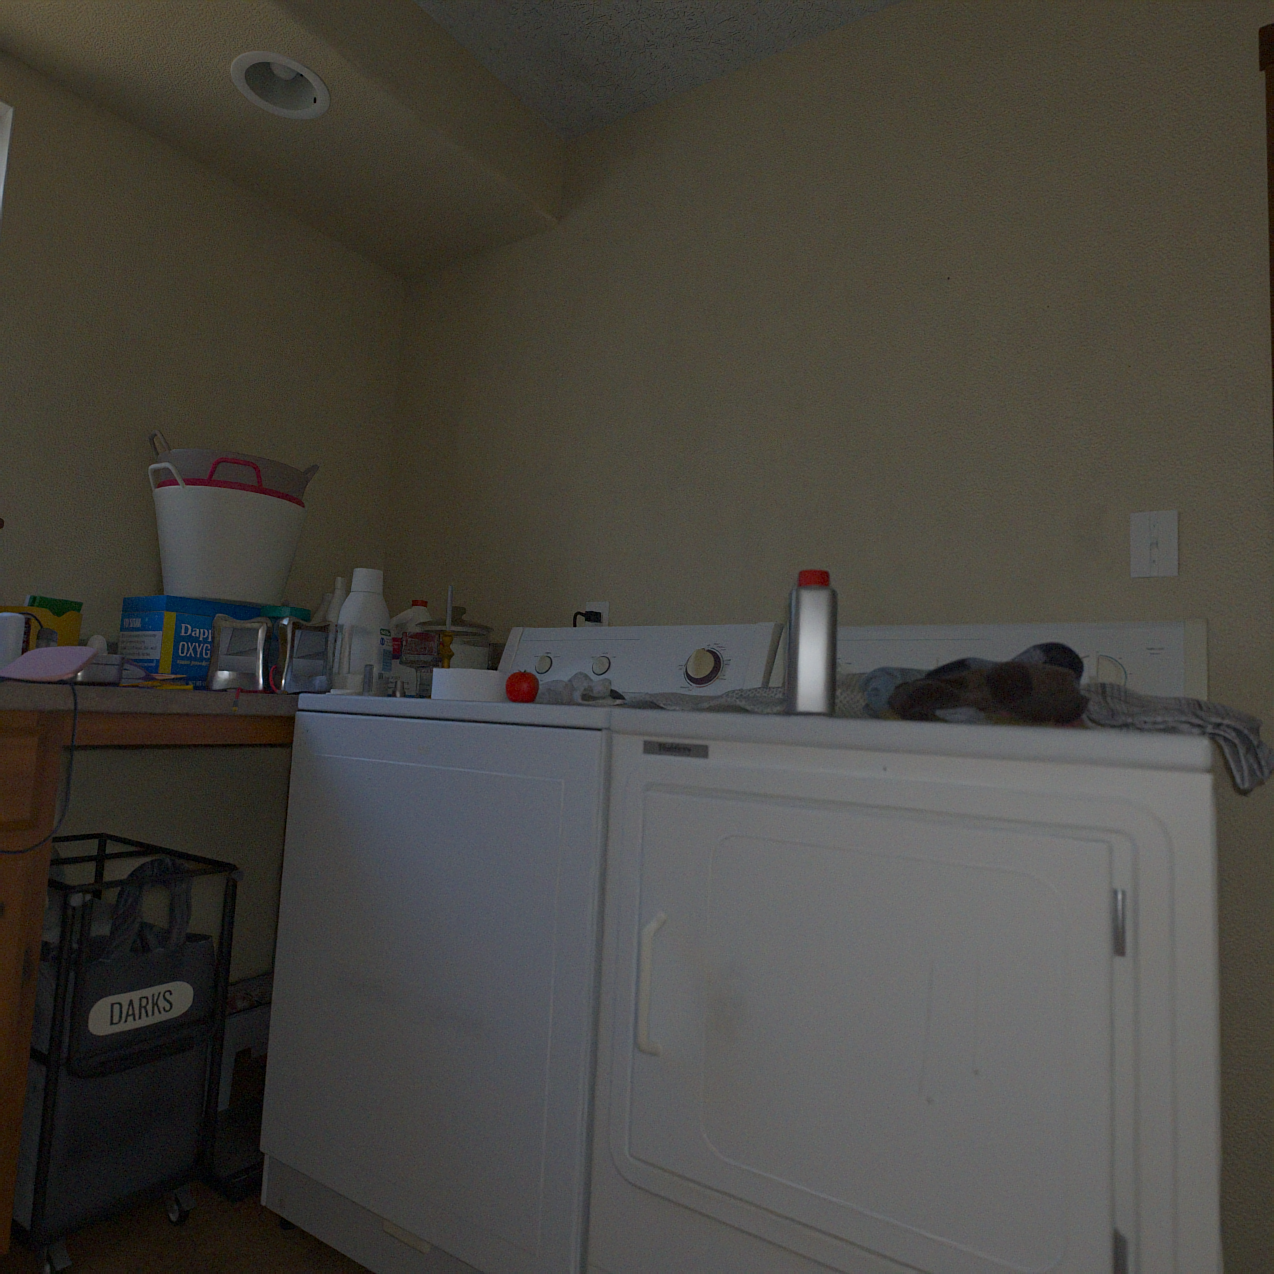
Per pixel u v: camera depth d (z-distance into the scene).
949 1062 0.874
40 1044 1.383
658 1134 1.047
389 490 2.570
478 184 2.125
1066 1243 0.801
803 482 1.826
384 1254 1.314
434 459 2.474
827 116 1.883
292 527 1.945
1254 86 1.443
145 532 1.975
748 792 1.043
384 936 1.361
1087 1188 0.797
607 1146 1.114
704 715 1.088
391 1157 1.304
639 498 2.059
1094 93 1.582
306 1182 1.427
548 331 2.278
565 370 2.231
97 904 1.763
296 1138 1.431
